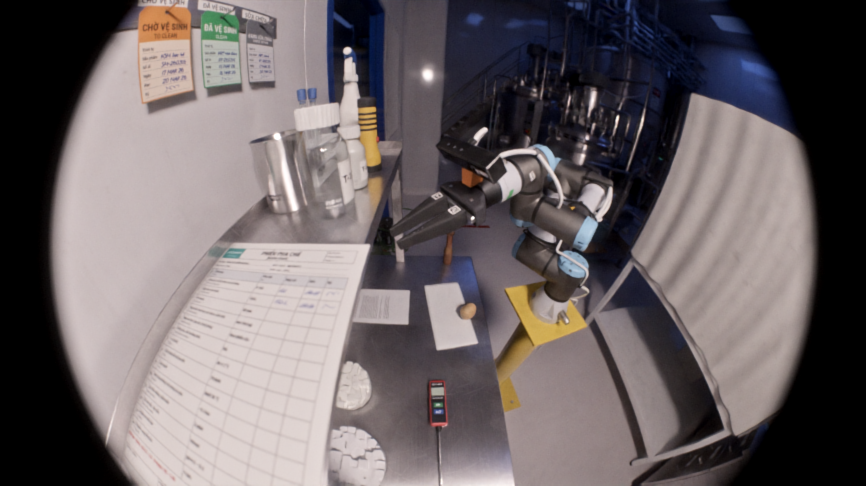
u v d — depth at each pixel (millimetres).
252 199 304
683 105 2169
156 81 63
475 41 4205
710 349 412
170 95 91
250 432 74
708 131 410
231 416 77
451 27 3960
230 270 180
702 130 445
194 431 56
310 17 312
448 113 5512
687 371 792
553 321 577
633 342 1133
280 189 254
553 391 1142
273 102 308
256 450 67
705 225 523
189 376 84
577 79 1810
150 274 109
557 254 541
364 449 287
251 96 244
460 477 285
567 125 1926
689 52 1228
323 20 372
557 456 790
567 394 1110
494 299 1795
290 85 346
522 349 720
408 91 2416
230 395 88
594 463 688
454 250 2295
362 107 332
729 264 379
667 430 549
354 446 289
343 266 200
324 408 100
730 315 343
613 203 2313
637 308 1379
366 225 258
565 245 2013
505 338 1497
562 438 876
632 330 1216
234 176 251
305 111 183
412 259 811
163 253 130
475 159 254
